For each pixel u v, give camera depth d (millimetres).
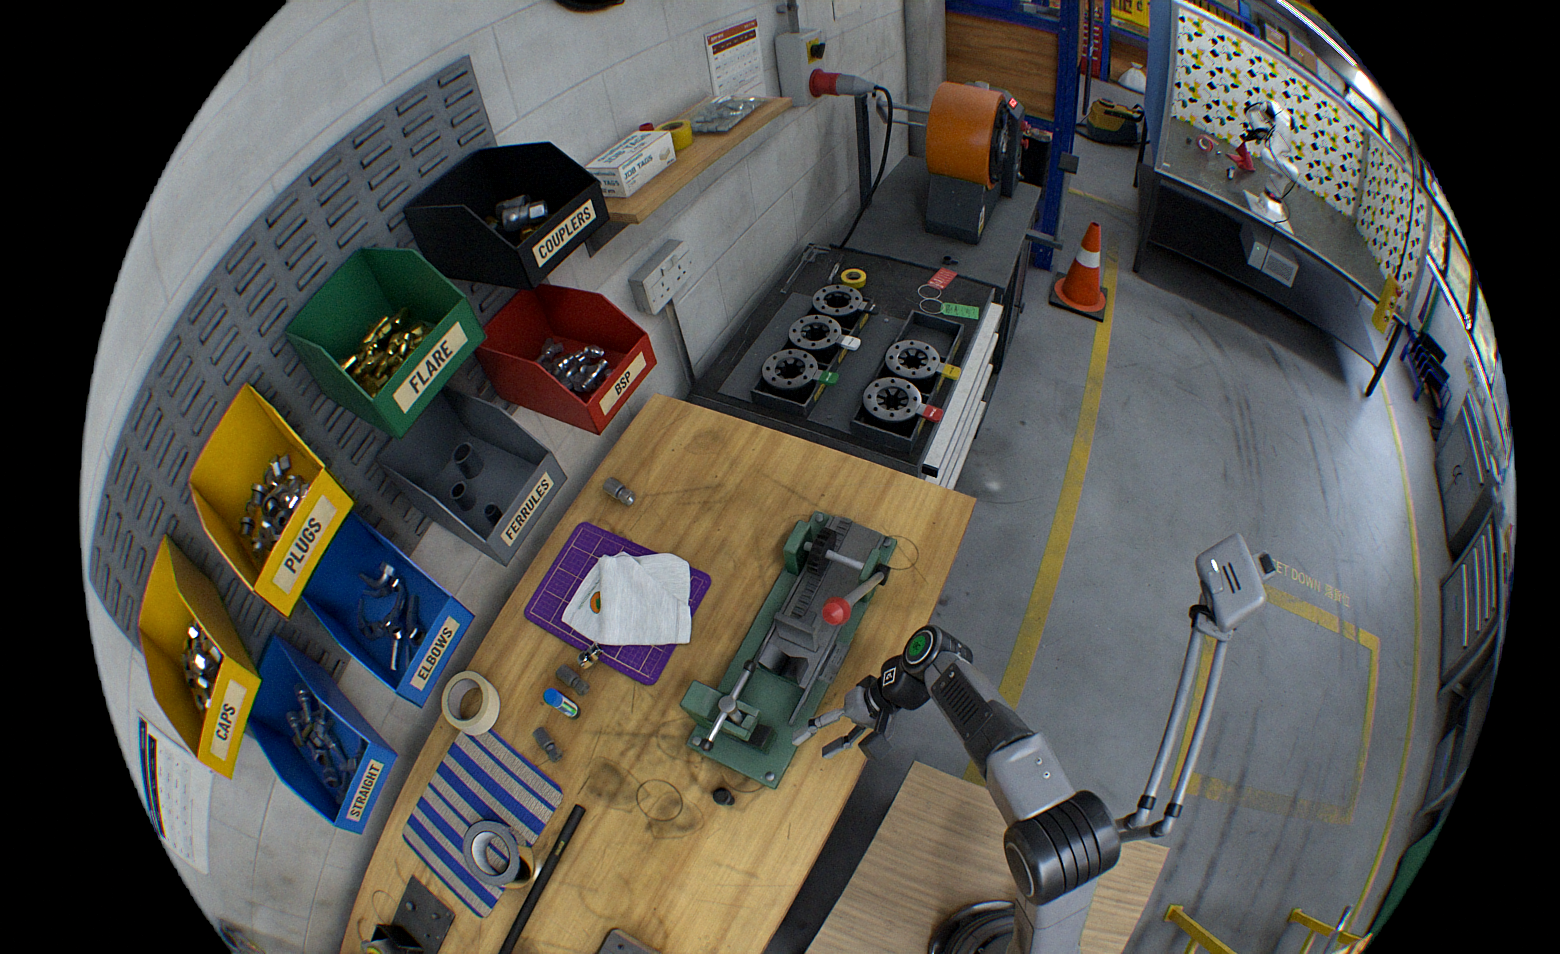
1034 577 1982
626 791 883
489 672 1006
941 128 1494
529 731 943
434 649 655
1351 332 2260
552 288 875
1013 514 2117
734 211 1385
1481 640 834
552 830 847
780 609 1021
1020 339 2577
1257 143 2461
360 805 547
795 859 810
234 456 466
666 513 1155
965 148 1504
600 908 772
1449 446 1680
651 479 1200
